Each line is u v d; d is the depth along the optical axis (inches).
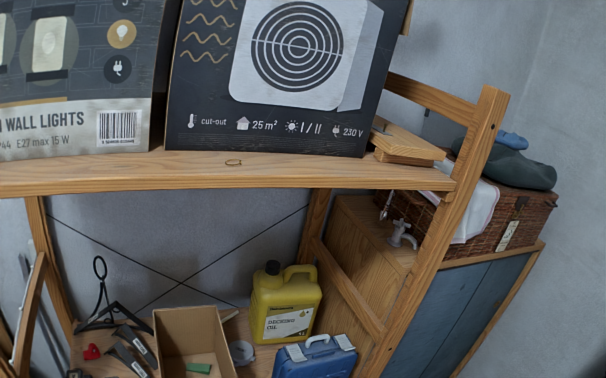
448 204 24.00
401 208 40.51
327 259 40.99
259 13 13.91
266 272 37.29
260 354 39.77
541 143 49.19
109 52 11.54
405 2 16.37
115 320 36.82
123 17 10.95
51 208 28.10
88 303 36.23
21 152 11.38
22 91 9.99
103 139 13.61
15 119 10.42
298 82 16.90
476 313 52.56
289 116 17.82
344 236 42.90
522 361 53.32
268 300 36.74
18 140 11.00
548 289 49.40
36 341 34.40
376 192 44.70
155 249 37.24
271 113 17.28
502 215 37.61
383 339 30.98
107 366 31.10
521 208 38.13
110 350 33.00
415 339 45.14
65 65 10.67
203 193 36.49
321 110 18.41
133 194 32.44
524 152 52.25
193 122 15.67
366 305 35.37
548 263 49.37
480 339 60.32
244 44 14.54
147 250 36.78
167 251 38.19
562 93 44.17
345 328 43.80
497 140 41.44
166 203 34.91
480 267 42.11
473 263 40.24
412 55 38.00
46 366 37.18
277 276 37.88
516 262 49.20
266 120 17.38
